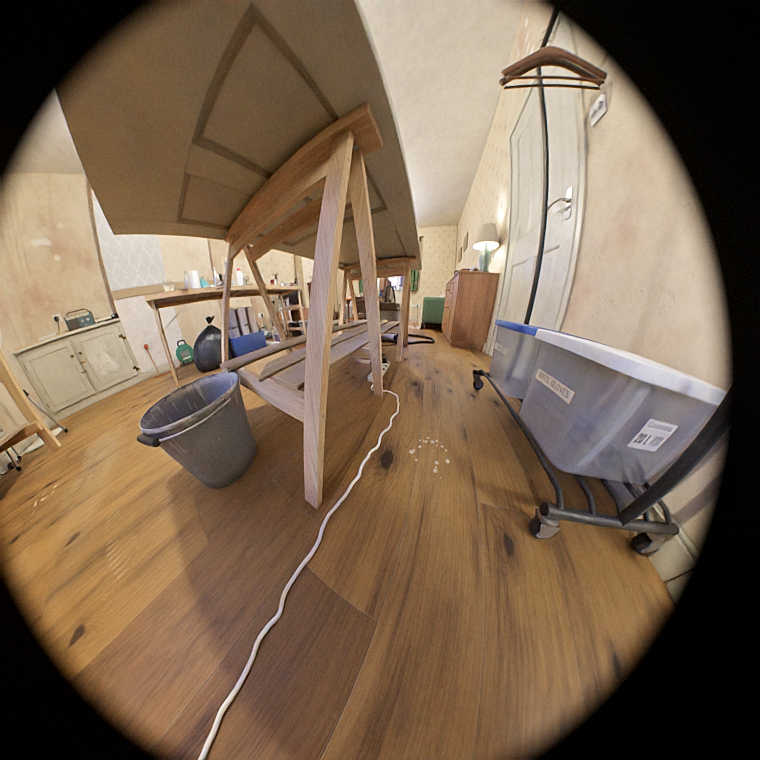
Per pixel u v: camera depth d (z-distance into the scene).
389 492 0.318
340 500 0.303
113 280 0.641
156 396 0.761
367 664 0.076
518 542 0.155
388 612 0.131
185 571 0.134
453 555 0.182
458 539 0.203
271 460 0.405
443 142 0.894
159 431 0.170
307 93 0.091
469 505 0.253
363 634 0.109
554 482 0.144
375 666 0.073
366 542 0.230
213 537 0.204
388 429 0.502
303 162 0.211
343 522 0.266
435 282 3.476
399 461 0.392
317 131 0.161
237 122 0.105
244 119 0.105
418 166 1.334
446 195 1.789
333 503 0.303
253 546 0.210
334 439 0.482
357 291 4.786
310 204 0.304
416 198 2.039
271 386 0.321
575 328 0.305
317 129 0.157
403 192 0.336
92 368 0.590
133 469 0.270
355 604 0.144
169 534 0.175
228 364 0.433
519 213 0.576
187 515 0.224
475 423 0.479
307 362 0.247
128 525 0.144
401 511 0.276
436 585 0.150
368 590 0.161
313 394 0.248
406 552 0.206
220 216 0.336
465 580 0.143
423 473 0.349
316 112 0.124
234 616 0.107
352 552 0.216
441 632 0.093
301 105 0.108
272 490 0.324
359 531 0.249
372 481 0.348
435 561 0.182
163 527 0.181
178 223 0.266
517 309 0.763
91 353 0.569
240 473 0.341
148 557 0.120
